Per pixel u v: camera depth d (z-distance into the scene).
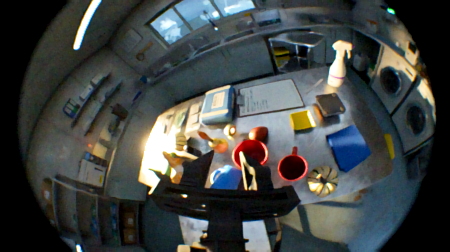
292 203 0.084
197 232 0.397
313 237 0.478
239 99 0.608
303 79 0.516
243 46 1.442
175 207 0.090
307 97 0.455
